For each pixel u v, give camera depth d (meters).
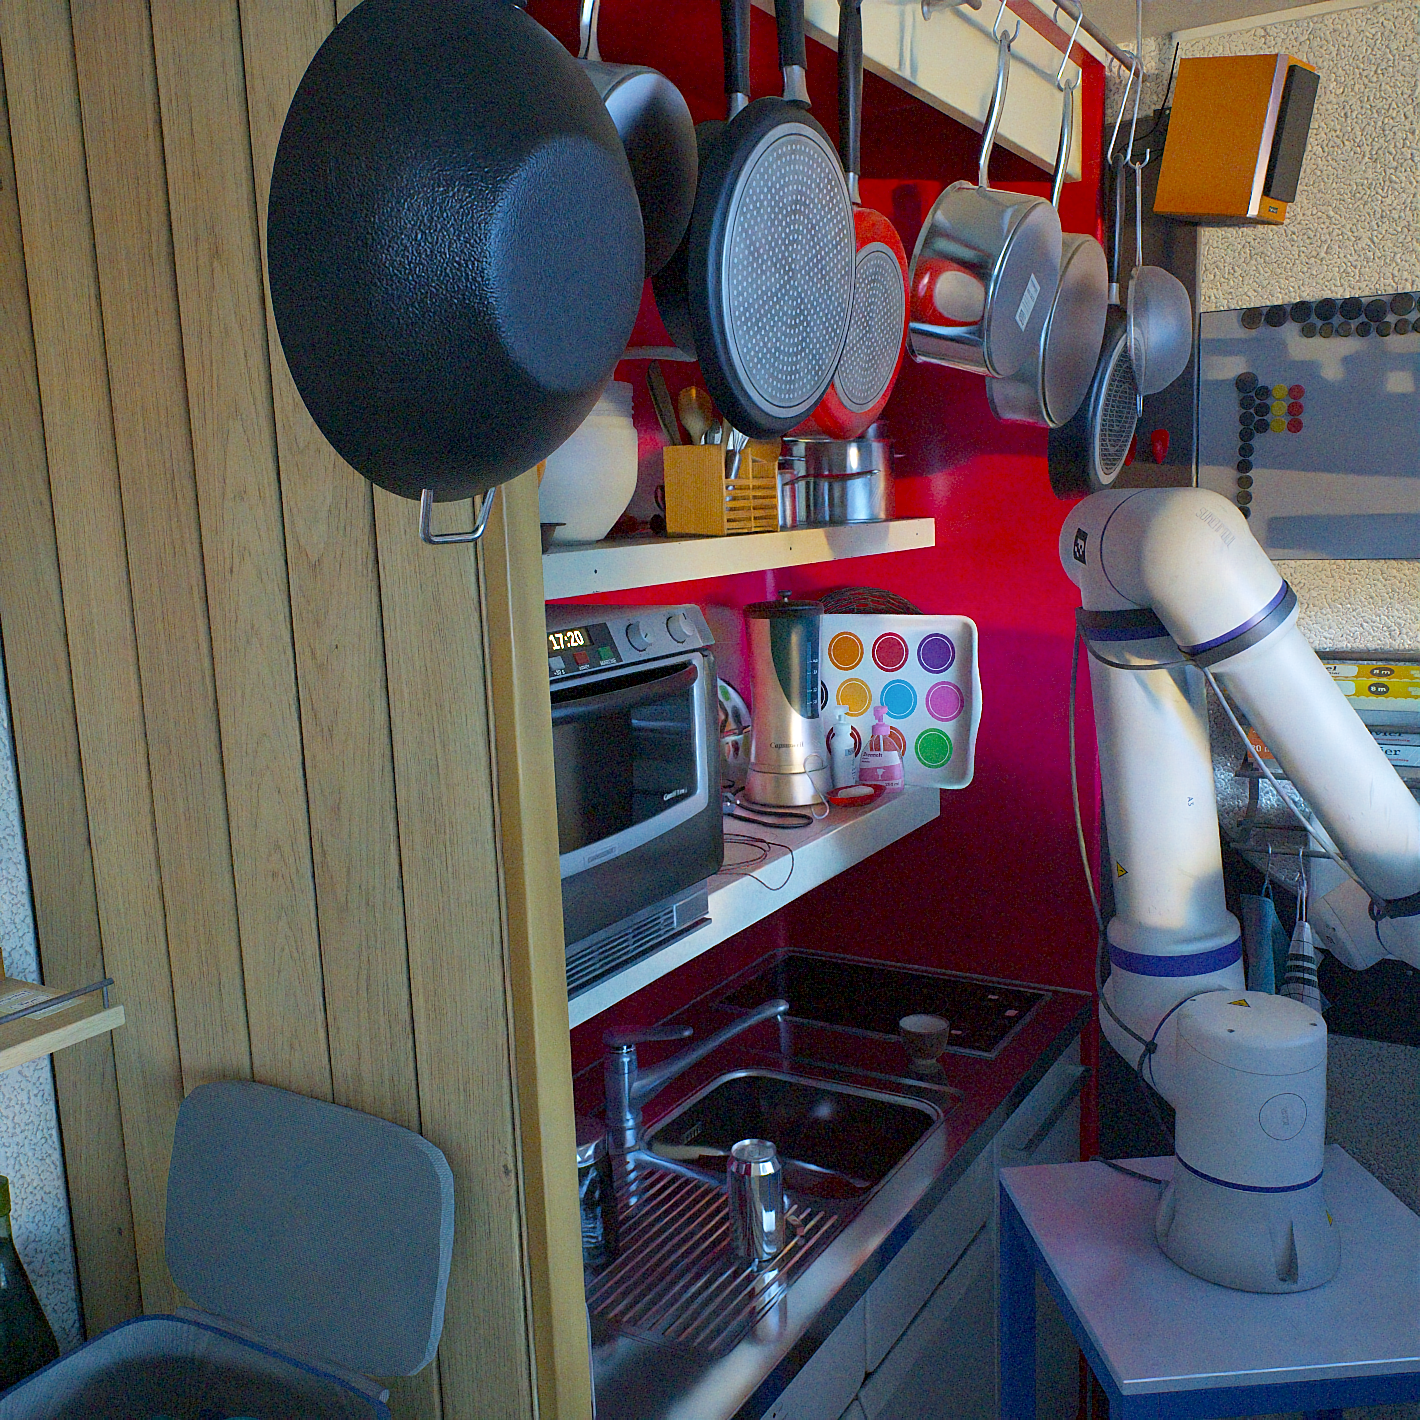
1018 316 1.508
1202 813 1.636
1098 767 2.333
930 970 2.546
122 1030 1.301
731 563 1.819
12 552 1.274
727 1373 1.404
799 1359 1.462
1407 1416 2.250
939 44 1.681
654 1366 1.420
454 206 0.722
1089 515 1.623
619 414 1.707
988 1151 2.013
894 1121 2.041
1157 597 1.481
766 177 1.029
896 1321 1.740
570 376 0.813
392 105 0.709
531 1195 1.058
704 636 1.598
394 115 0.708
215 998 1.221
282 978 1.169
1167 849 1.636
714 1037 1.991
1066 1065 2.338
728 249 1.002
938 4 1.626
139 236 1.119
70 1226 1.410
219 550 1.127
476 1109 1.075
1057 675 2.343
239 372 1.083
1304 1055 1.487
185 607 1.160
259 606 1.113
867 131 2.368
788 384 1.114
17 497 1.257
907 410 2.409
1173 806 1.626
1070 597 2.311
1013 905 2.449
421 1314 1.062
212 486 1.120
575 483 1.667
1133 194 2.170
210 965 1.217
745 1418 1.364
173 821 1.213
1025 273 1.484
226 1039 1.222
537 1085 1.037
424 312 0.734
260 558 1.104
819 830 2.126
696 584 2.382
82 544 1.220
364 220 0.709
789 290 1.089
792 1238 1.672
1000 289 1.439
